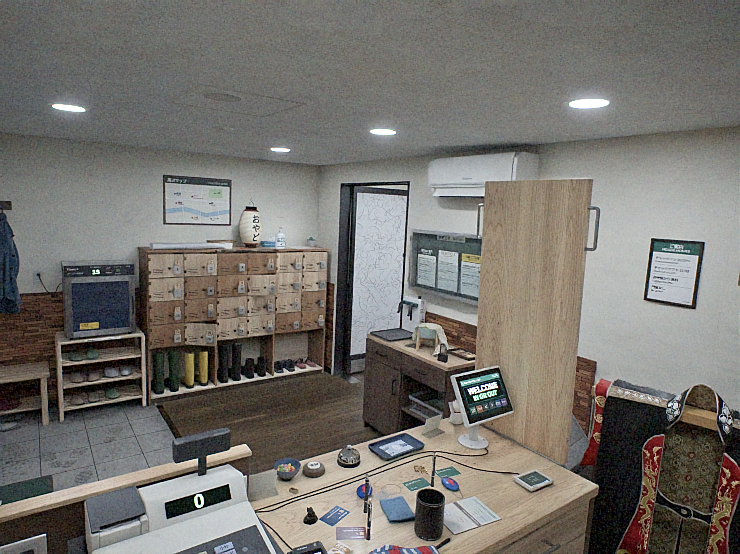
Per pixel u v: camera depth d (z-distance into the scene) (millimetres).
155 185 4317
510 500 1533
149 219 4328
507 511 1476
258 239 4663
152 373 4511
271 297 4718
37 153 3792
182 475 1303
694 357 2333
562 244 1692
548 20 1100
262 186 4895
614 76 1504
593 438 2042
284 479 1575
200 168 4520
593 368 2745
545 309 1769
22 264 3836
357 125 2609
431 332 3422
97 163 4035
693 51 1254
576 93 1729
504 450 1858
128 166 4171
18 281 3837
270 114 2398
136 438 3622
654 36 1165
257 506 1443
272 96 2005
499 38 1226
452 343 3679
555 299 1731
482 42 1260
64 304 3812
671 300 2404
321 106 2159
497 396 1880
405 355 3475
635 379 2568
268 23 1198
